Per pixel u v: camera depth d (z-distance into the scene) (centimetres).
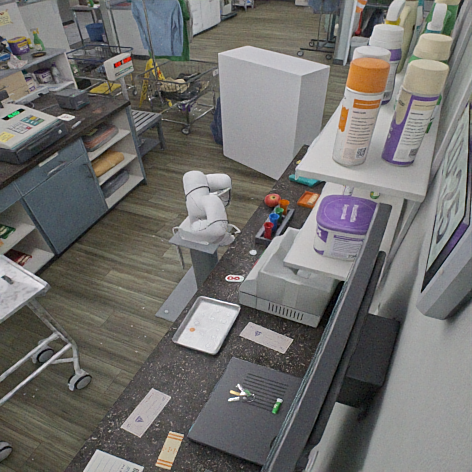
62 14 763.8
